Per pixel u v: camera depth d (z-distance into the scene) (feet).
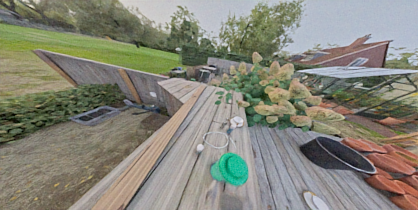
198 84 4.789
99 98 5.357
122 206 0.831
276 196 1.846
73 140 3.792
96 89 5.055
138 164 1.139
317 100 3.216
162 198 0.958
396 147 3.406
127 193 0.907
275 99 2.635
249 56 23.815
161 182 1.070
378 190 2.291
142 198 0.935
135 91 5.957
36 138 3.612
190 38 76.795
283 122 3.710
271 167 2.366
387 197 2.178
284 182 2.101
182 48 26.546
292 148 3.073
